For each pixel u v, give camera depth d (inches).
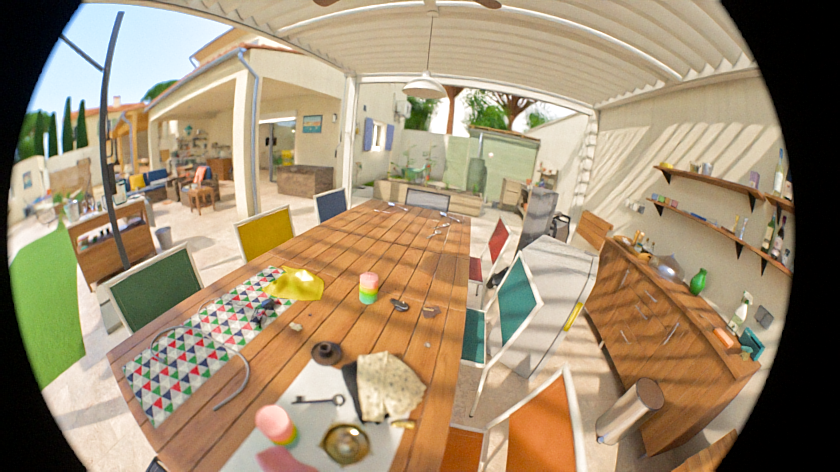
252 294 29.14
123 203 51.35
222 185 225.00
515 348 49.81
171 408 10.09
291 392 17.04
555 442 11.77
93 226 36.48
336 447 12.27
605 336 51.96
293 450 11.74
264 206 161.43
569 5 30.56
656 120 47.06
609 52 39.66
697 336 16.98
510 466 14.28
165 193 154.04
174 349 16.12
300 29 60.64
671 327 25.89
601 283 63.25
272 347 21.58
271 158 237.67
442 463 19.12
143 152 335.77
